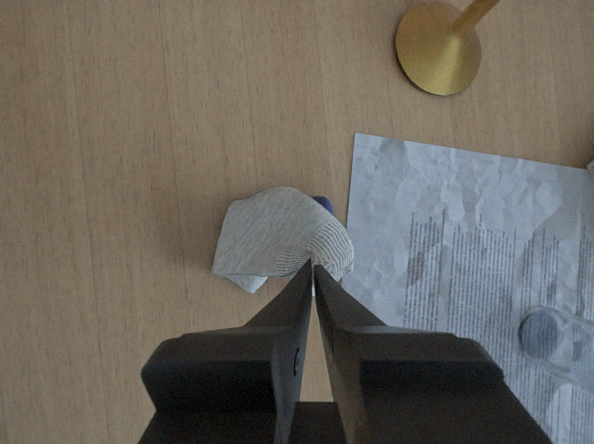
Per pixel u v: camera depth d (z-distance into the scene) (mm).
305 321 91
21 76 149
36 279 148
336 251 123
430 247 192
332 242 124
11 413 145
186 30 165
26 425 146
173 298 161
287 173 175
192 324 162
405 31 184
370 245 183
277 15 176
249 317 169
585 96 222
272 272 129
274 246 141
